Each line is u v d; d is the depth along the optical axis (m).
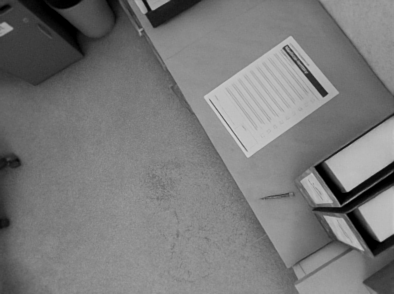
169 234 1.540
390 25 0.691
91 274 1.538
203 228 1.530
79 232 1.583
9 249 1.600
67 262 1.560
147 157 1.624
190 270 1.499
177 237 1.534
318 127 0.826
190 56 0.898
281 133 0.831
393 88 0.812
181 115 1.650
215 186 1.564
